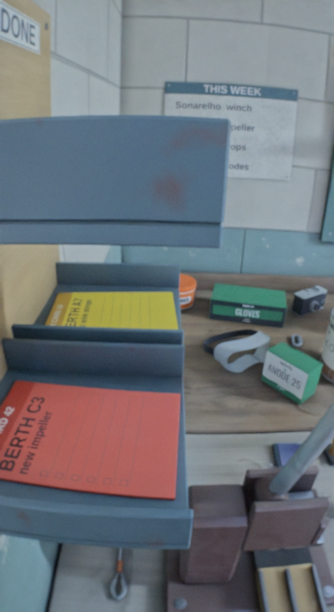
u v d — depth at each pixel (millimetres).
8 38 284
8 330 346
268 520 374
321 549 499
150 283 514
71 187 110
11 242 117
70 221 115
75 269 503
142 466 249
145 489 231
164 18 989
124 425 284
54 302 465
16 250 361
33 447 256
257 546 402
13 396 304
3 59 283
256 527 380
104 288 506
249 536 389
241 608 421
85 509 186
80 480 234
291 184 1224
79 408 297
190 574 435
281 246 1322
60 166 107
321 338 1093
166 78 1072
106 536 195
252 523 376
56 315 431
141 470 246
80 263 500
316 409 819
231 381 908
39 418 283
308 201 1250
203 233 117
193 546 397
